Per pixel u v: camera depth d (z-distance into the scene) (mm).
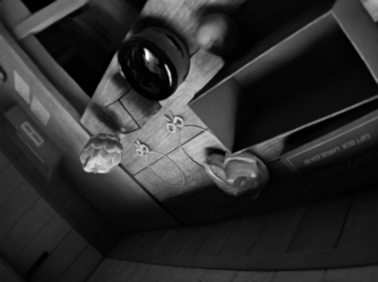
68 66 1796
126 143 903
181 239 1013
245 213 795
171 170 858
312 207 609
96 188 1369
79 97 1088
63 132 1154
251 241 690
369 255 380
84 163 771
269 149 592
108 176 1171
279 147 574
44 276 1369
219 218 892
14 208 1405
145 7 524
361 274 371
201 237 913
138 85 564
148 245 1213
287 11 391
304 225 583
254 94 520
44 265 1390
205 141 688
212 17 429
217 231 866
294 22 340
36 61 1037
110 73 718
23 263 1335
